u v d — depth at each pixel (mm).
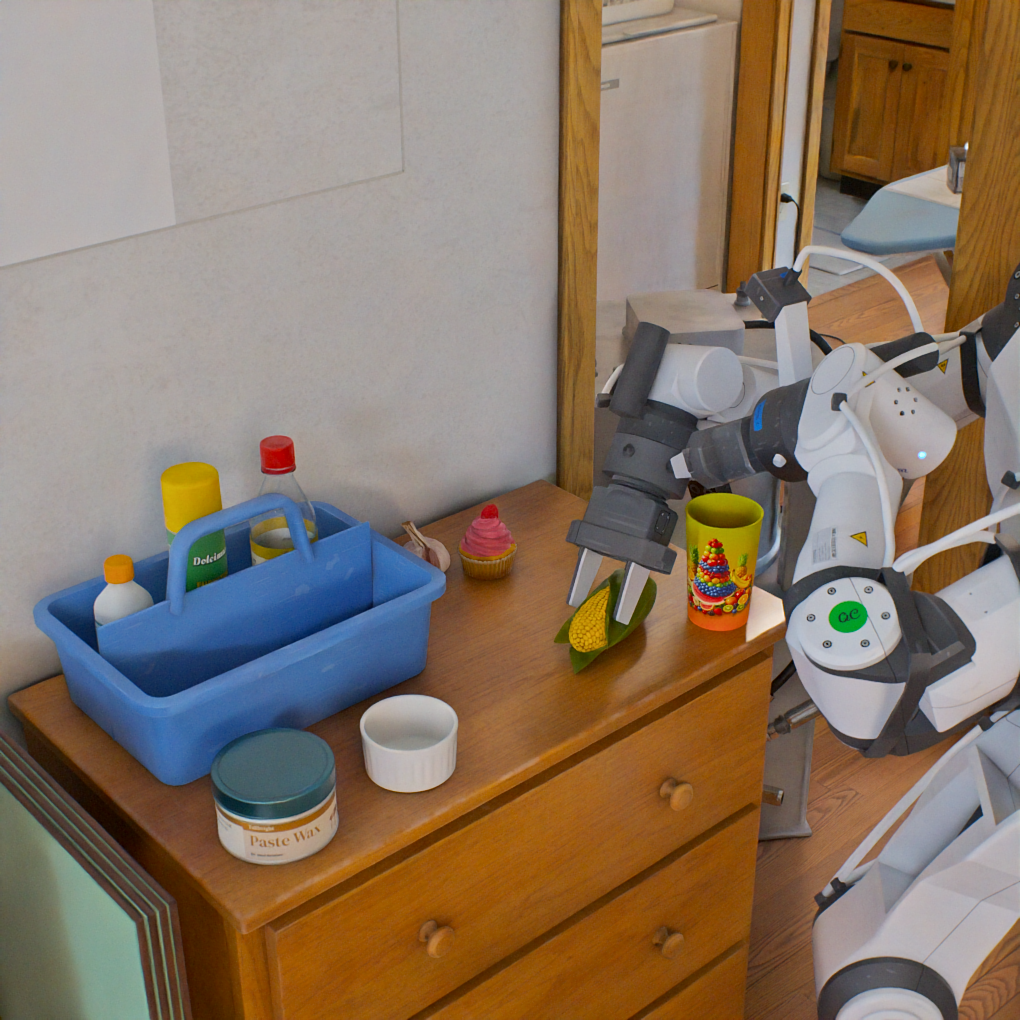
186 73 1506
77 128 1452
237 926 1311
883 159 5898
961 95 5298
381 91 1663
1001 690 1161
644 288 4711
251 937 1366
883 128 5856
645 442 1609
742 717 1730
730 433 1466
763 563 2641
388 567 1640
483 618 1710
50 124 1434
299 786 1348
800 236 4870
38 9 1390
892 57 5732
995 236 2662
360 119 1657
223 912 1325
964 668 1148
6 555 1557
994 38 2551
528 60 1782
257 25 1539
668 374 1620
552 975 1658
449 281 1817
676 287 4805
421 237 1767
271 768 1370
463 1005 1571
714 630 1686
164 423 1626
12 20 1378
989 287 2702
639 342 1615
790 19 4492
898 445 1346
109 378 1565
